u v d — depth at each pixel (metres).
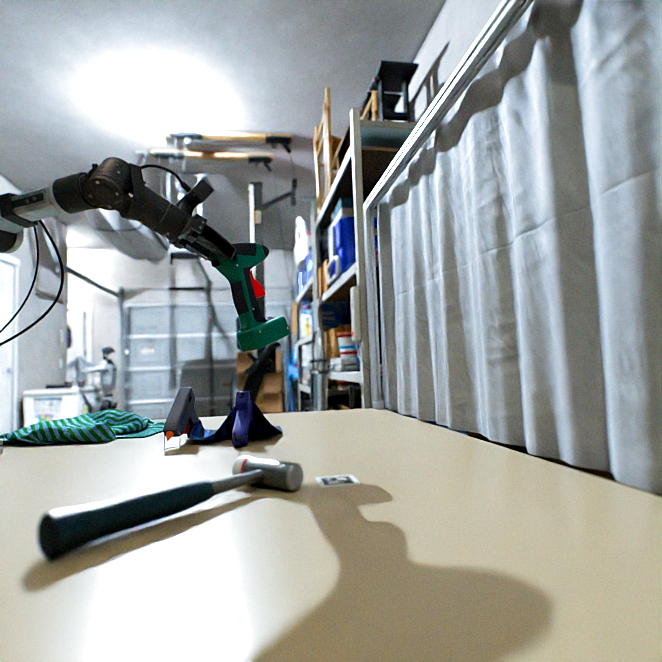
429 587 0.329
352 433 1.069
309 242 3.969
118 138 4.110
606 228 0.600
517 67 0.806
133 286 7.741
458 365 1.063
